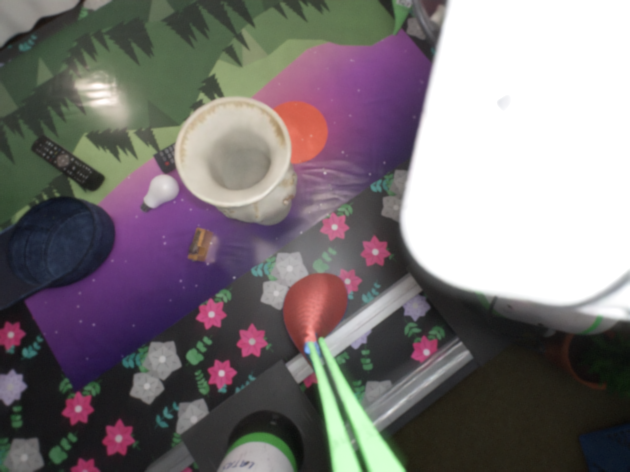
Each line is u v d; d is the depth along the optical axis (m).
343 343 0.615
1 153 0.725
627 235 0.079
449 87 0.102
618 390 1.006
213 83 0.747
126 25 0.774
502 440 1.317
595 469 1.271
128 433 0.631
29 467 0.623
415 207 0.121
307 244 0.686
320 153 0.717
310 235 0.689
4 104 0.744
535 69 0.078
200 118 0.416
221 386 0.643
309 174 0.710
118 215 0.700
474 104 0.092
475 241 0.099
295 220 0.694
